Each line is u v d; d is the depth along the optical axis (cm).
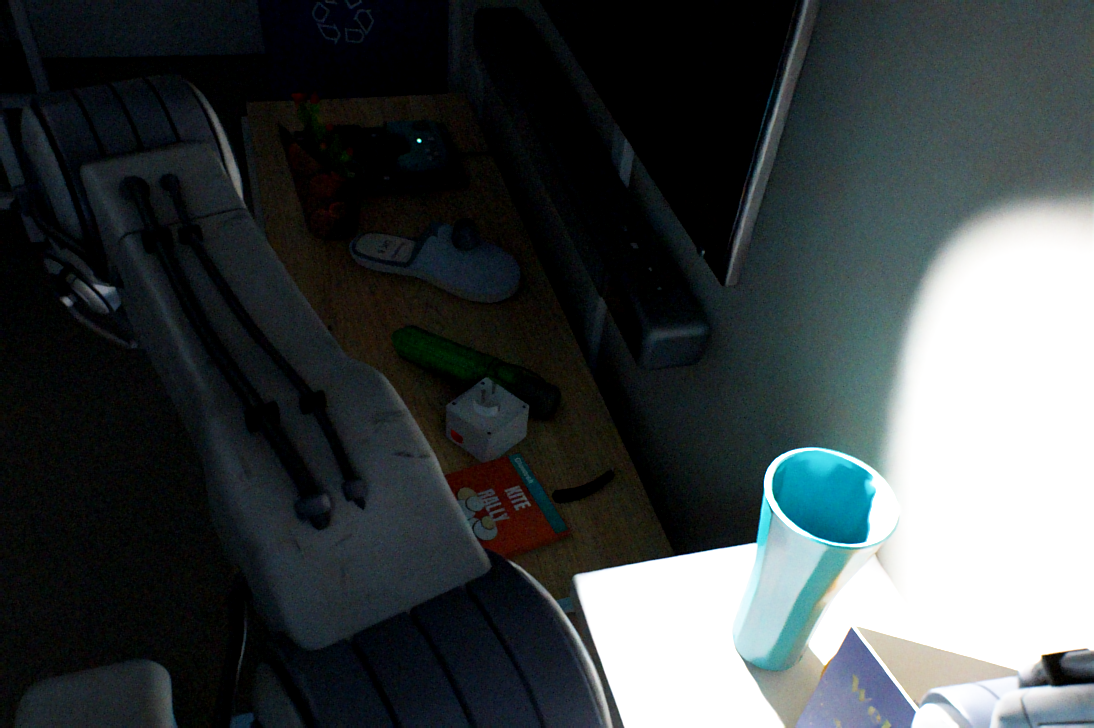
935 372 72.4
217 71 290.7
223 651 155.9
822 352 86.6
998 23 62.8
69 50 285.0
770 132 76.8
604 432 126.7
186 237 43.0
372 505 34.7
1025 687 28.2
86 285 74.4
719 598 77.9
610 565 111.5
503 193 165.3
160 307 40.7
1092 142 57.1
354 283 144.7
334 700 30.1
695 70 86.9
